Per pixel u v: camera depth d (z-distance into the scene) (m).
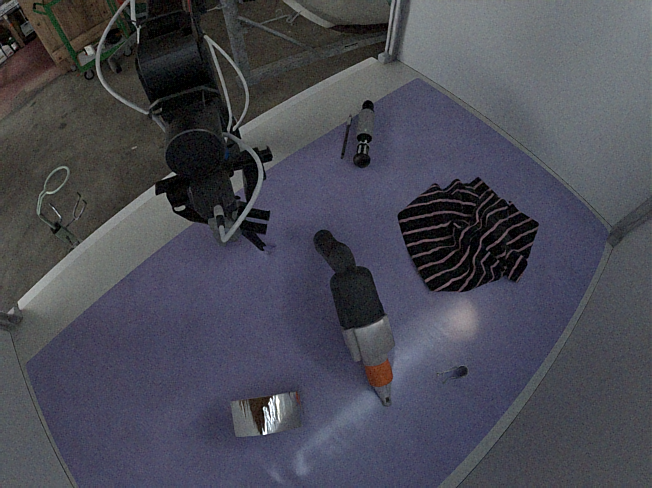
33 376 0.480
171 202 0.407
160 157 1.713
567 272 0.587
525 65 0.591
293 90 1.943
